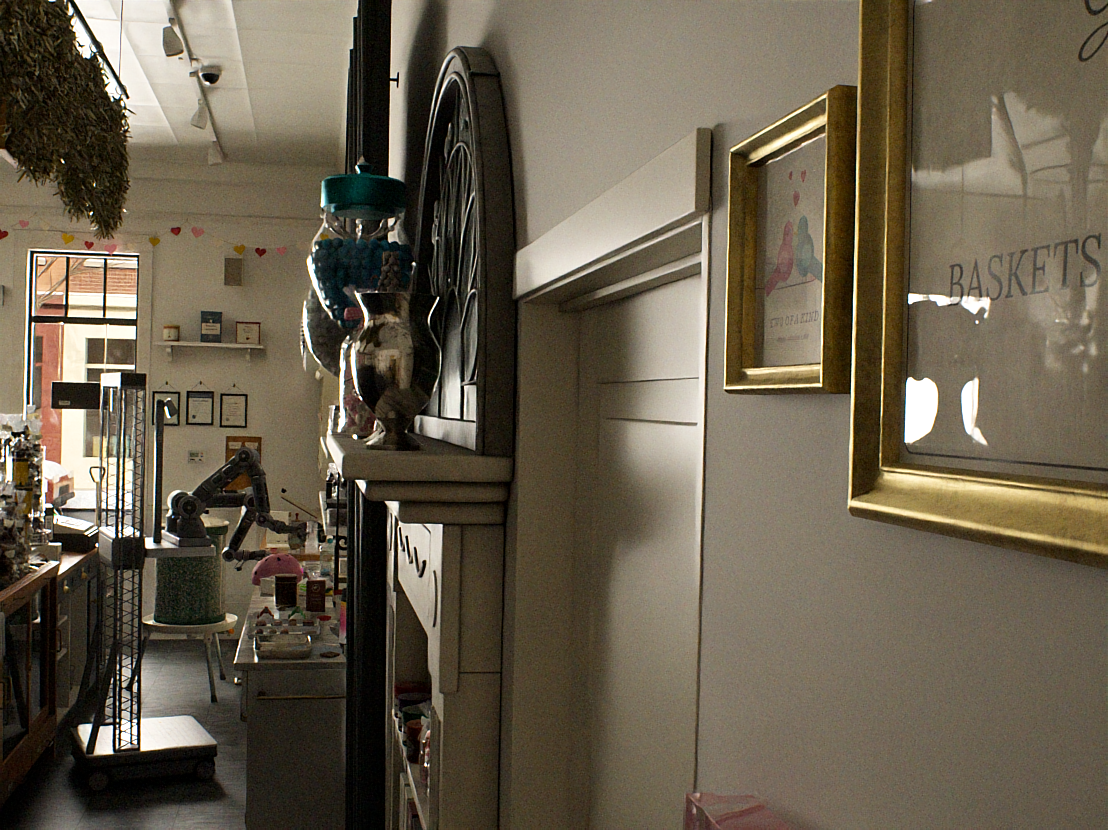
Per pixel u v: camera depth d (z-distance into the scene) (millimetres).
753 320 829
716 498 922
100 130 2815
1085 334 473
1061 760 492
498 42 2071
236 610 9520
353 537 3652
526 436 1767
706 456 947
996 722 541
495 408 1793
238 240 9489
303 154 9023
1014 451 520
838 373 679
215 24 5894
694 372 1249
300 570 6290
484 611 1864
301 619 5249
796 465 773
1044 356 500
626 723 1483
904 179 621
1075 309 479
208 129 8076
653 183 1059
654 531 1385
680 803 1265
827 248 679
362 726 3095
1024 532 484
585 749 1683
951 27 578
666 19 1080
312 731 4511
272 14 5727
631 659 1468
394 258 2195
